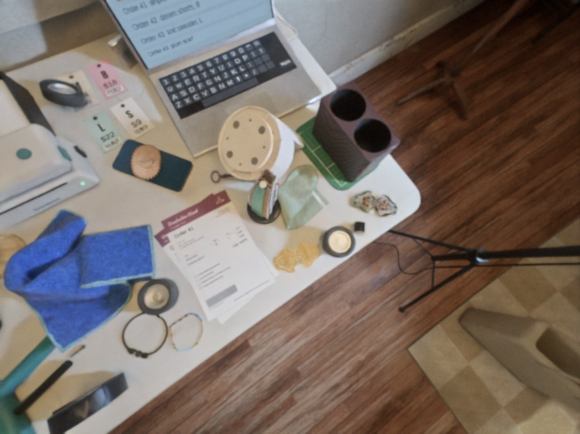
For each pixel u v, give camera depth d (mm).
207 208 478
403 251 1234
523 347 879
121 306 426
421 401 1095
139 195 479
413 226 1264
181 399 1052
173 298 401
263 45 551
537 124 1426
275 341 1115
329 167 508
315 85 536
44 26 530
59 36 554
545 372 896
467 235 1268
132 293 431
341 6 937
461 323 1140
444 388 1105
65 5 509
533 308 1199
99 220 465
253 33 557
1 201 395
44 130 405
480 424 1084
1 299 430
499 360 1114
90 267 408
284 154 393
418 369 1121
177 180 481
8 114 456
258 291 449
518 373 1068
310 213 485
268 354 1103
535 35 1556
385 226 489
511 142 1395
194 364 421
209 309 438
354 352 1122
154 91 529
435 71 1476
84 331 400
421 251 1238
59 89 477
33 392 389
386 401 1087
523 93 1467
